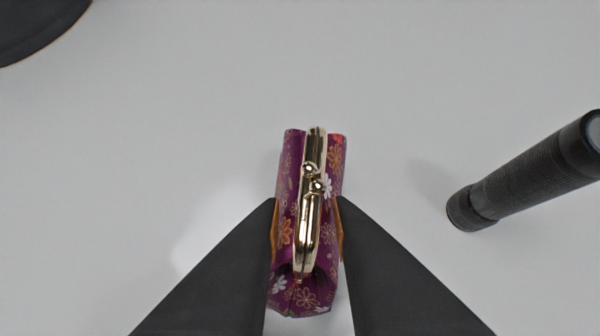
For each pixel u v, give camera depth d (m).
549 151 0.164
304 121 0.292
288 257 0.167
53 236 0.249
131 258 0.245
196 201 0.262
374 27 0.332
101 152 0.274
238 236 0.145
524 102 0.308
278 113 0.293
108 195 0.261
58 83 0.295
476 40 0.331
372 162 0.280
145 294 0.237
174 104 0.292
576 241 0.263
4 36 0.277
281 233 0.176
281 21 0.330
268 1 0.339
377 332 0.095
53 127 0.280
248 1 0.338
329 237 0.176
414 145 0.287
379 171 0.278
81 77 0.298
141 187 0.265
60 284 0.237
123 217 0.256
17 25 0.278
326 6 0.339
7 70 0.298
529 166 0.177
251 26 0.326
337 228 0.161
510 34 0.336
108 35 0.316
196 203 0.262
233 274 0.120
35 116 0.283
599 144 0.146
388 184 0.274
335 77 0.309
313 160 0.176
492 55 0.326
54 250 0.245
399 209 0.267
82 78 0.298
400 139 0.289
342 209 0.167
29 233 0.249
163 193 0.264
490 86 0.312
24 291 0.235
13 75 0.296
